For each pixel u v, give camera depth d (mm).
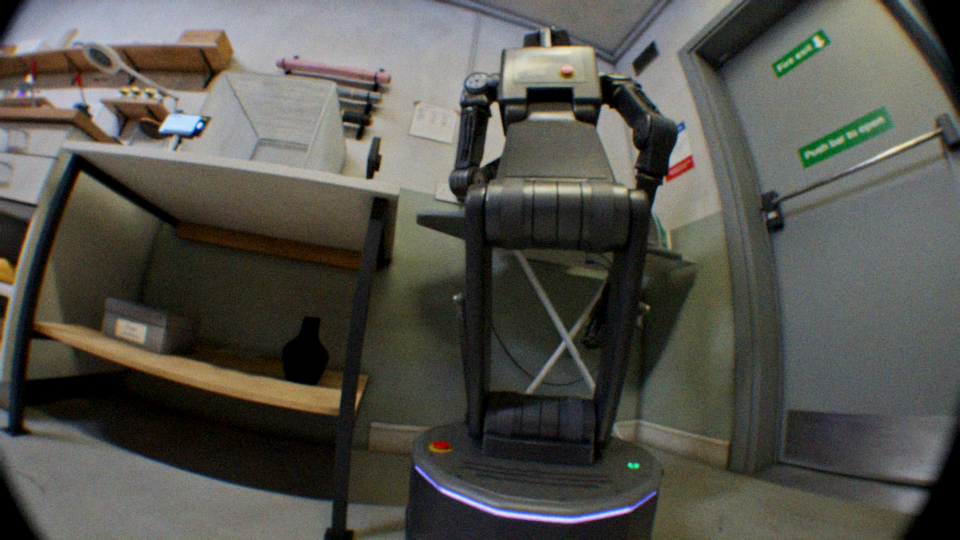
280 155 1153
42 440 306
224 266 1028
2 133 356
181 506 392
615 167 1700
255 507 493
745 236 984
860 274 632
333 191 648
